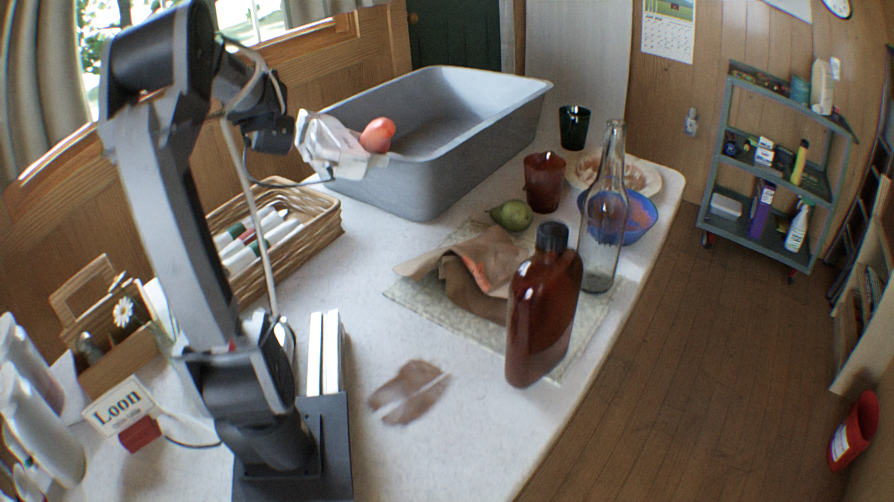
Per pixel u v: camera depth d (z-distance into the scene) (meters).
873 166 1.067
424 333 0.603
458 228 0.784
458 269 0.638
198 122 0.239
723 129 1.419
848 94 1.089
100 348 0.546
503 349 0.564
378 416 0.501
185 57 0.218
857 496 0.436
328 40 1.287
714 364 1.308
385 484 0.428
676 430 1.140
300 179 1.417
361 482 0.430
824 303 1.403
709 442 1.075
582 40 1.990
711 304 1.535
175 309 0.273
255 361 0.304
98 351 0.521
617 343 1.453
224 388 0.313
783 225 1.606
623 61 1.908
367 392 0.530
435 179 0.747
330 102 1.397
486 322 0.604
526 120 0.956
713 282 1.631
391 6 1.407
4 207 0.553
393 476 0.436
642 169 0.895
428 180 0.736
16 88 0.443
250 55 0.307
